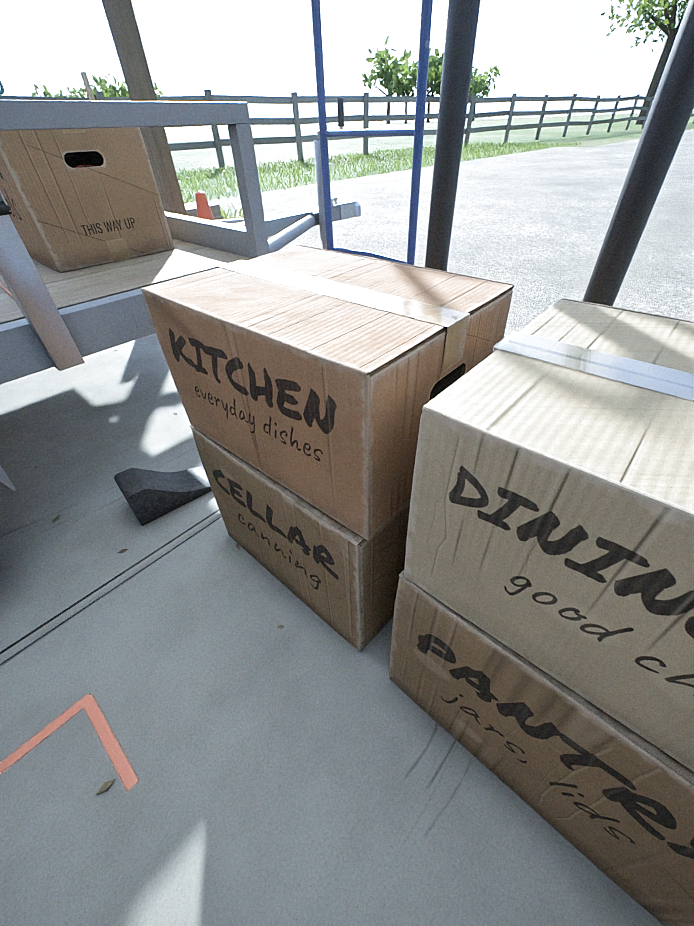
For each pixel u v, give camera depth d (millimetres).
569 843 511
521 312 1902
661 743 318
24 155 841
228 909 476
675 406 291
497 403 302
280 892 485
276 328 423
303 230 1663
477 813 535
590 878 488
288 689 658
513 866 497
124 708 644
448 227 768
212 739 608
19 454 1161
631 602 266
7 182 885
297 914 472
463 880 489
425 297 486
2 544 908
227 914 473
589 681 335
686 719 287
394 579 656
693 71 471
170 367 616
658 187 547
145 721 629
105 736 614
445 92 646
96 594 803
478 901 476
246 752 594
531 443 264
